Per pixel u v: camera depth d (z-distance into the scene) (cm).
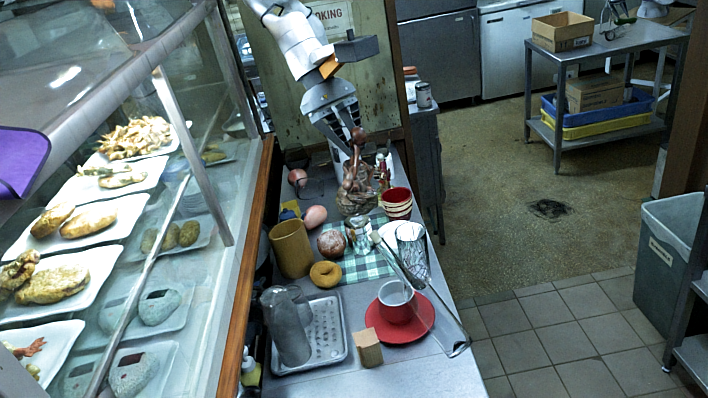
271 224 203.7
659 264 185.5
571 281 230.3
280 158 187.5
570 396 181.3
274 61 155.2
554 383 186.8
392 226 128.7
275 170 190.1
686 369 167.7
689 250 164.3
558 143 298.1
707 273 156.8
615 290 221.0
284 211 129.3
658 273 187.6
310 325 104.3
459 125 399.1
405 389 87.6
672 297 181.9
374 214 137.6
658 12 325.8
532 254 251.0
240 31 430.5
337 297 109.2
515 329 211.9
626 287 221.4
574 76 422.2
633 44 270.6
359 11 149.9
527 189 302.6
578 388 183.3
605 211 270.8
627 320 206.0
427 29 382.8
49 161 44.3
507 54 404.5
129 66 65.5
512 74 414.6
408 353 94.3
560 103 283.4
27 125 49.2
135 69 67.0
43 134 43.6
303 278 119.2
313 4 147.1
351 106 92.9
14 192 35.9
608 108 296.4
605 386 182.1
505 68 411.0
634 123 305.8
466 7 377.2
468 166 339.4
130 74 65.1
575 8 390.2
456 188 317.7
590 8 406.6
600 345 197.6
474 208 295.0
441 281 109.9
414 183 184.6
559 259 244.4
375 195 90.3
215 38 120.8
